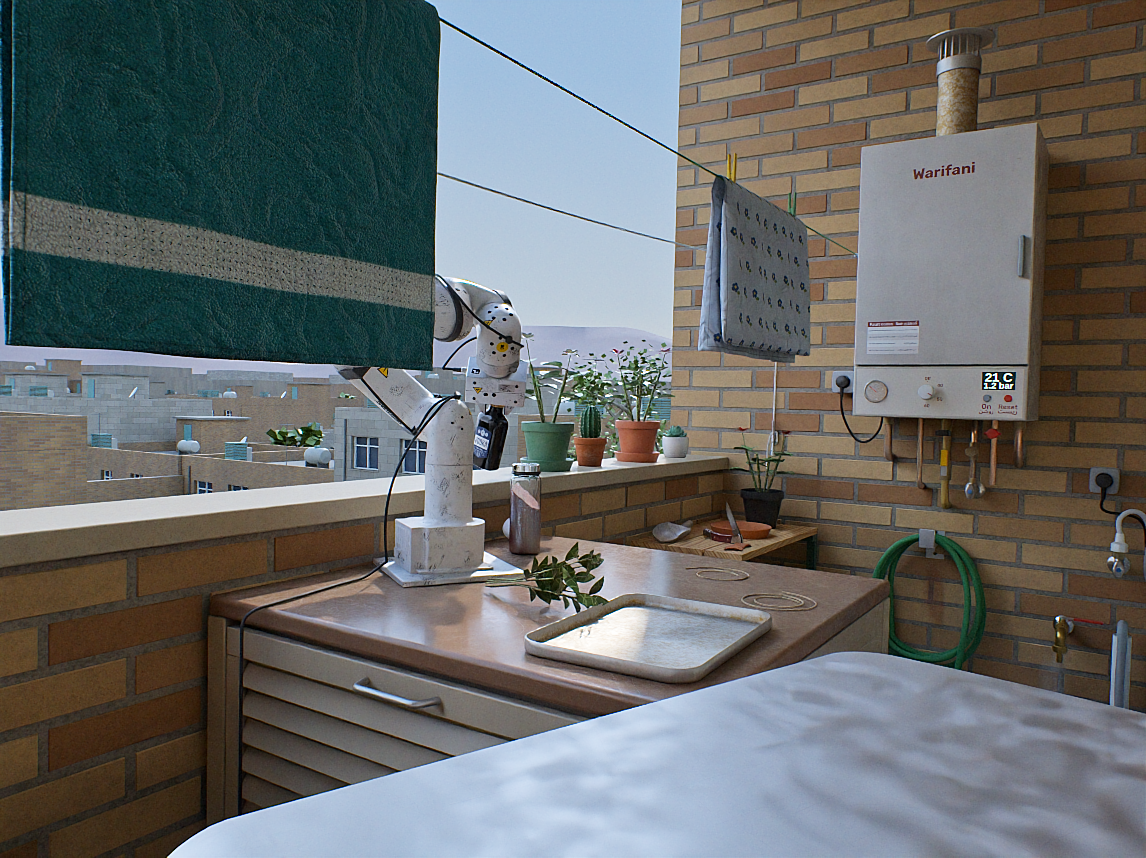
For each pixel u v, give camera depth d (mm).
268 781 1199
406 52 938
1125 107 2204
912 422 2500
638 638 1058
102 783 1142
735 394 2803
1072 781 472
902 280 2223
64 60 644
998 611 2386
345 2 862
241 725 1159
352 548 1493
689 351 2891
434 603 1221
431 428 1413
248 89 773
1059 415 2294
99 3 664
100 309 673
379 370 1472
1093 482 2219
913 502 2503
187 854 387
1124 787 466
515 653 991
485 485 1767
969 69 2234
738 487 2802
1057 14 2284
